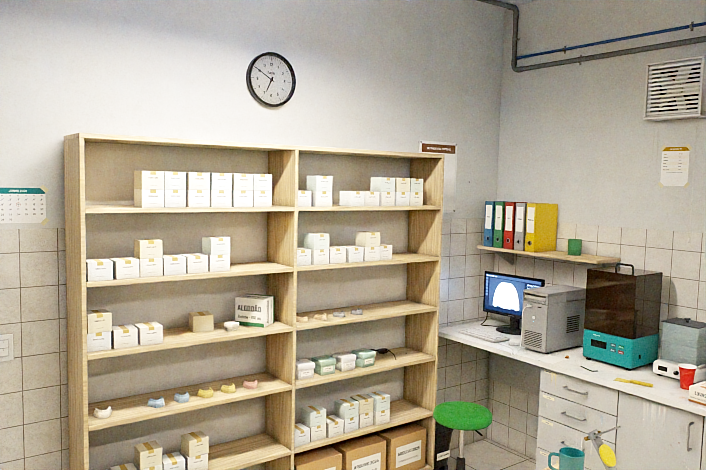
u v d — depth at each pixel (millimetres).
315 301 3519
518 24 4182
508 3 4112
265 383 3166
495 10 4221
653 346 3340
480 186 4275
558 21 3931
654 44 3407
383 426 3522
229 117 3154
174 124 2991
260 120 3257
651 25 3451
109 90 2804
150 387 2998
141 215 2906
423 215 3767
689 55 3292
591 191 3782
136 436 2978
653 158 3466
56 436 2784
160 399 2808
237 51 3150
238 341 3255
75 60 2712
